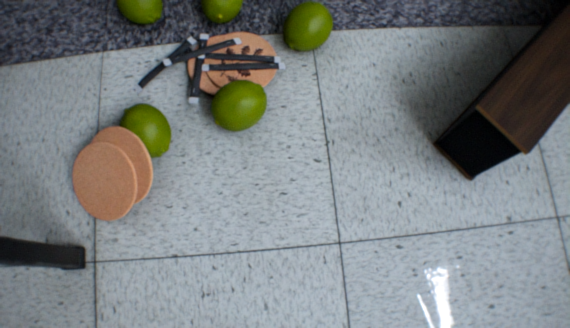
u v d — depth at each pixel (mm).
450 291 441
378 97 506
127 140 435
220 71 500
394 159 484
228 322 434
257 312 437
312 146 489
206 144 490
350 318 434
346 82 512
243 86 445
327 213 467
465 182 476
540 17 543
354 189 474
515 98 366
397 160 483
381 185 475
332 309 438
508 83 371
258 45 517
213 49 500
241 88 444
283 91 508
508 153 380
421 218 464
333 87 510
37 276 447
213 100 453
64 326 432
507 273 445
